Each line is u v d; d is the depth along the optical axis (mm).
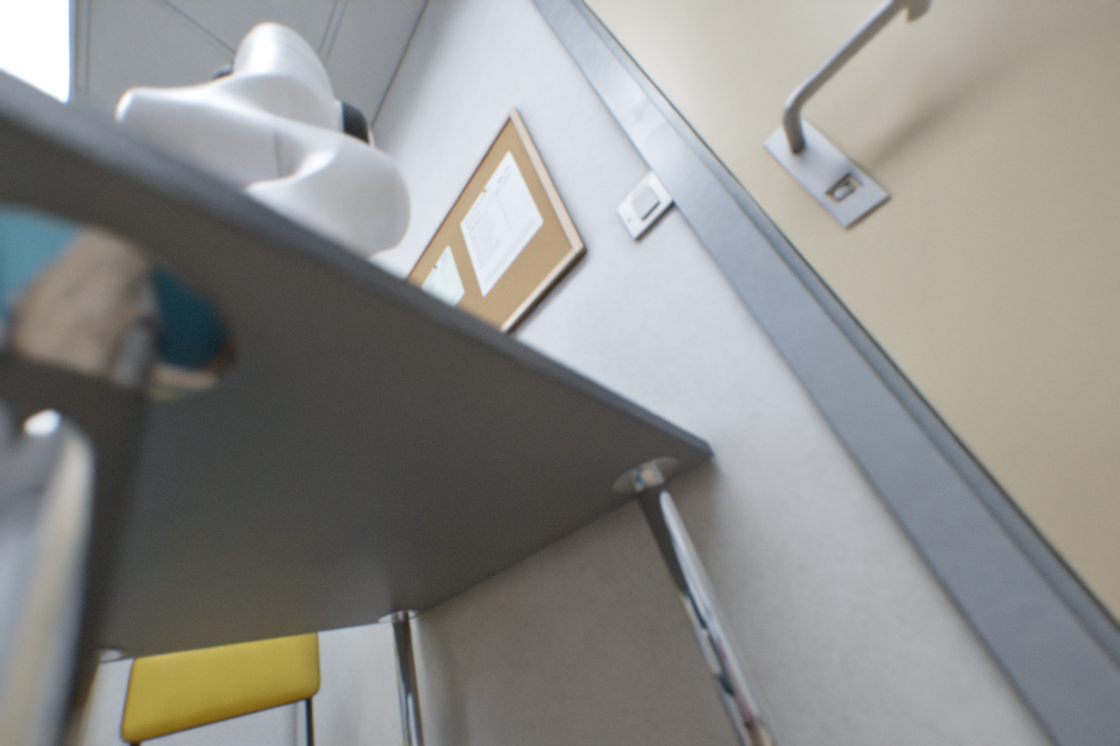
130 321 149
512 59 1000
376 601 695
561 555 664
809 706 407
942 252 384
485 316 902
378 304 185
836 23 480
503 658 726
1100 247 318
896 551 378
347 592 596
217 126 351
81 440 122
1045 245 339
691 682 491
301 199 337
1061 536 312
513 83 981
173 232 139
